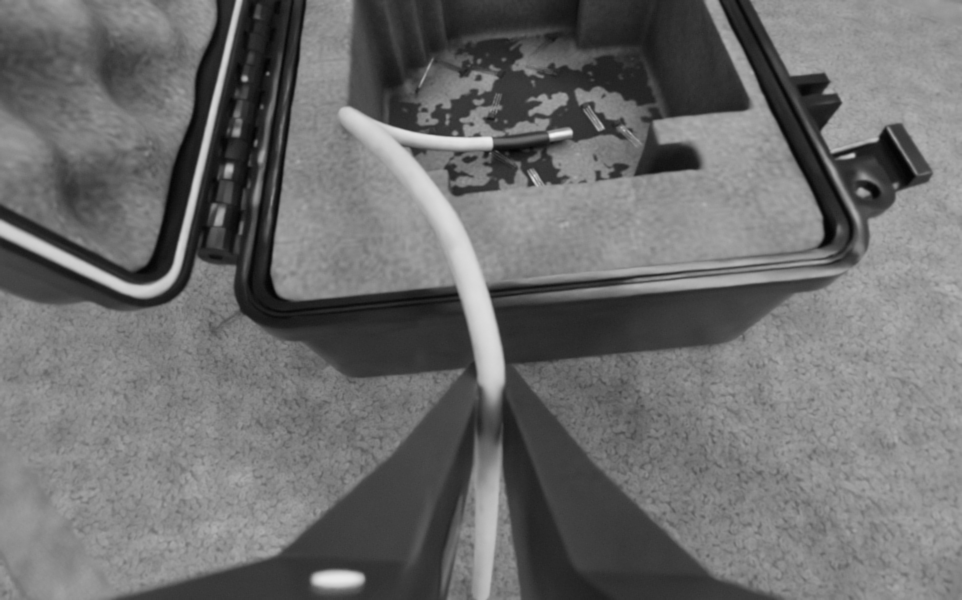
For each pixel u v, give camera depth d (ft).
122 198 0.401
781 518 0.528
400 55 0.762
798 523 0.525
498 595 0.512
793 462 0.552
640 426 0.580
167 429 0.615
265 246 0.457
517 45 0.833
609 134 0.731
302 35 0.607
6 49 0.343
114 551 0.555
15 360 0.672
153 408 0.628
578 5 0.807
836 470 0.546
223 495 0.575
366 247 0.459
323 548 0.192
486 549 0.437
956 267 0.646
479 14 0.809
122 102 0.434
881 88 0.795
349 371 0.578
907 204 0.694
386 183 0.493
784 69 0.518
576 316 0.473
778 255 0.419
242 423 0.612
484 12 0.807
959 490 0.529
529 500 0.259
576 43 0.806
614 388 0.602
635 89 0.769
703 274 0.413
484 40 0.844
